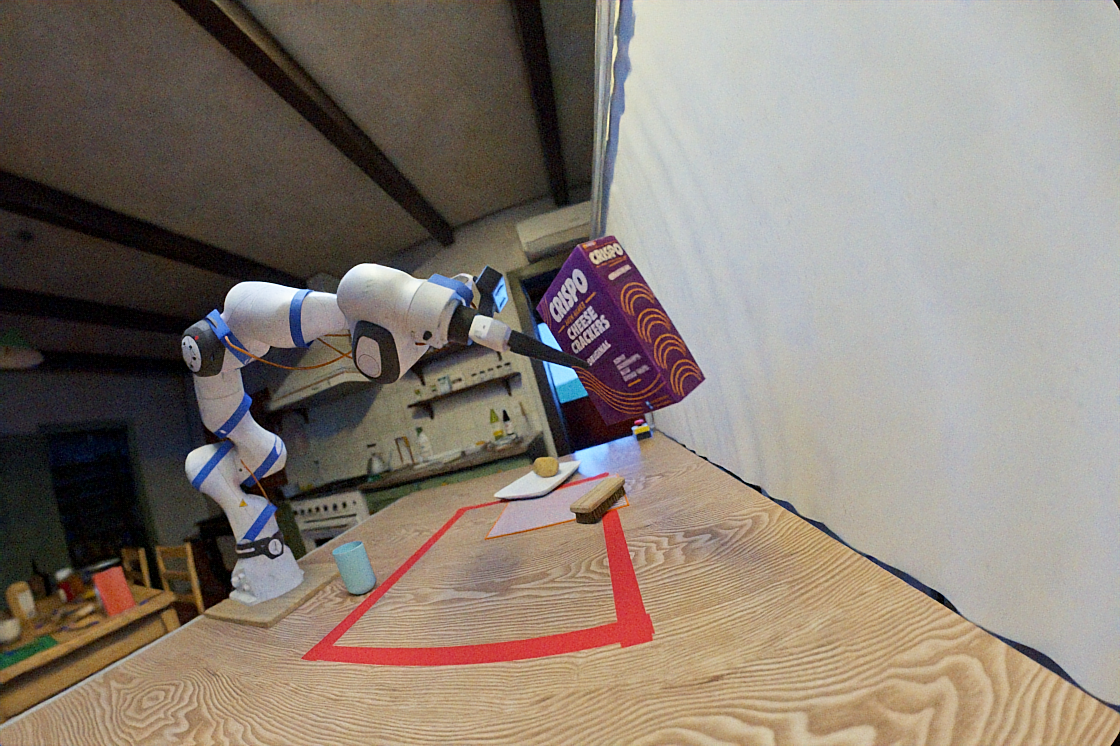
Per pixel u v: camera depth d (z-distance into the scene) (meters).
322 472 2.616
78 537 1.998
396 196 1.750
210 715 0.189
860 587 0.234
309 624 0.436
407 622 0.431
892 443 0.232
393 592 0.543
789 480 0.454
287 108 0.990
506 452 1.804
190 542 2.216
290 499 2.038
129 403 2.162
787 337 0.384
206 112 0.778
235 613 0.445
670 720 0.189
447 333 0.438
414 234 2.445
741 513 0.502
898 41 0.103
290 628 0.420
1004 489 0.112
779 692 0.174
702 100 0.356
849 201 0.215
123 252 1.064
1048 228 0.067
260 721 0.202
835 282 0.266
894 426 0.228
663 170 0.584
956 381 0.151
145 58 0.433
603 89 0.637
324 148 1.307
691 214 0.538
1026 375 0.097
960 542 0.149
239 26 0.514
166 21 0.385
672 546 0.484
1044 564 0.076
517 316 2.475
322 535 1.920
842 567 0.275
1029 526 0.091
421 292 0.410
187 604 1.859
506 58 1.181
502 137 1.718
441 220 2.335
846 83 0.157
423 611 0.461
